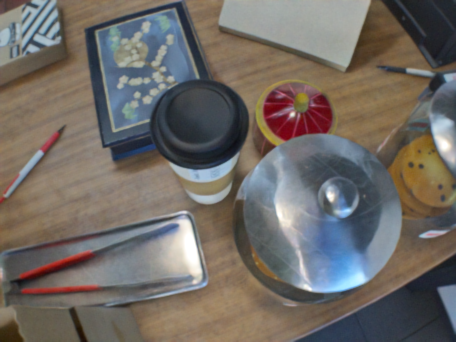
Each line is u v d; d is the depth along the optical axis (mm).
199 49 474
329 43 500
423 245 437
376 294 418
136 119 440
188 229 443
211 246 440
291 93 431
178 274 426
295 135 419
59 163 474
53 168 472
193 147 297
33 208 453
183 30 486
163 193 461
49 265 404
